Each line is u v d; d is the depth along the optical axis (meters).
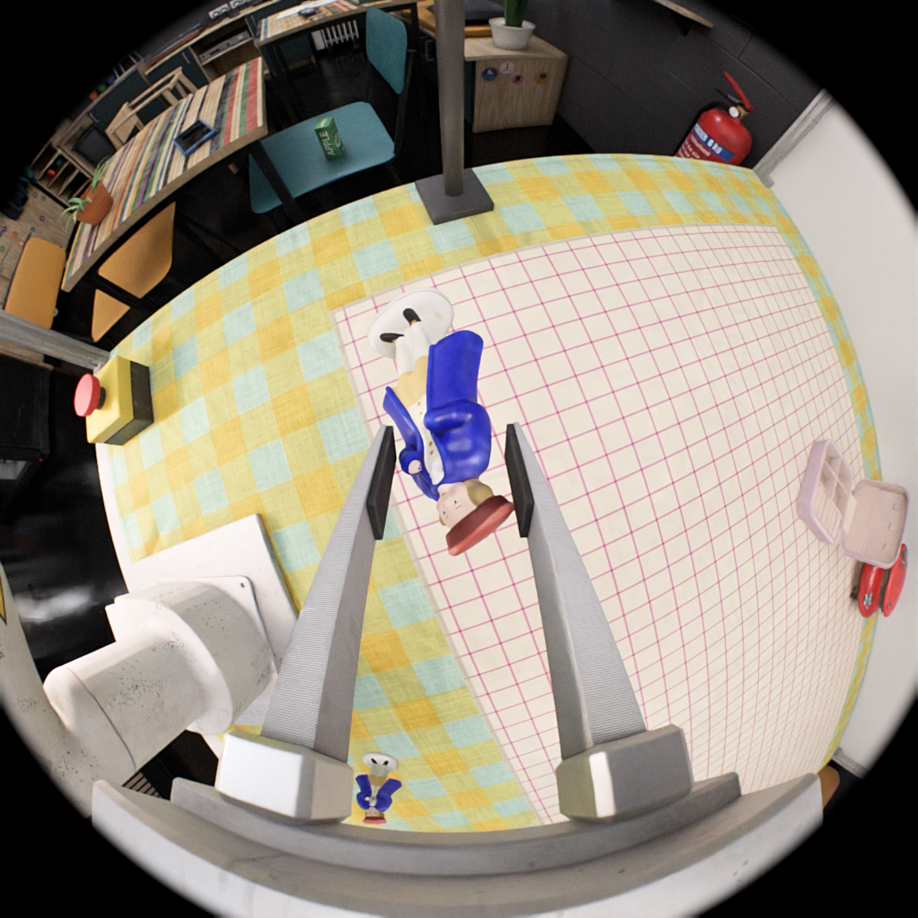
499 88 0.889
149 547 0.269
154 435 0.276
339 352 0.278
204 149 0.358
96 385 0.205
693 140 0.489
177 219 0.810
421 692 0.261
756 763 0.241
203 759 0.983
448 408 0.093
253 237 1.120
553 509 0.070
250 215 1.129
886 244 0.124
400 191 0.288
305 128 0.671
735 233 0.285
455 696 0.261
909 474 0.198
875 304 0.200
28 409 0.884
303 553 0.269
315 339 0.279
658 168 0.291
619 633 0.262
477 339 0.103
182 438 0.275
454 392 0.097
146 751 0.095
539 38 0.716
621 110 0.749
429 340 0.114
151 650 0.153
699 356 0.275
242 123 0.360
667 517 0.267
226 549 0.259
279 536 0.270
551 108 1.037
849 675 0.244
